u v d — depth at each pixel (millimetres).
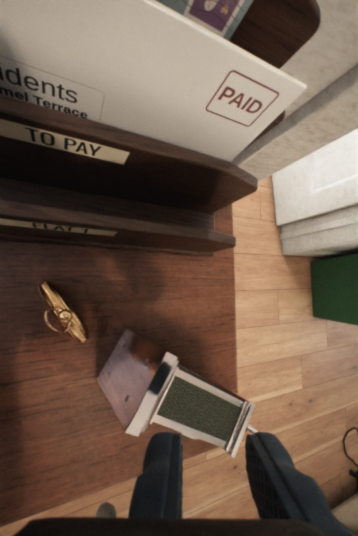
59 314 132
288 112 273
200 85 126
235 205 1308
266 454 89
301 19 132
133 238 167
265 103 138
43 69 114
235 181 161
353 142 1048
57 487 174
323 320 1571
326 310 1441
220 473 1176
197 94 131
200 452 226
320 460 1487
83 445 183
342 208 1139
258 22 134
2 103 100
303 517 62
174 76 120
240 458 1232
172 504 66
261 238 1377
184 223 218
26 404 169
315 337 1529
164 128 152
